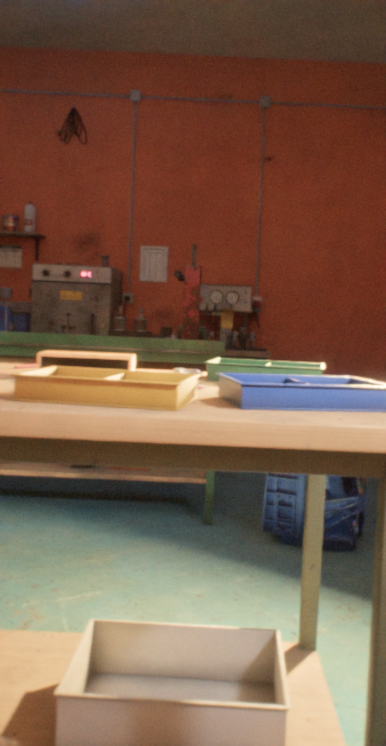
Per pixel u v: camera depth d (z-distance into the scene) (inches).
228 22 189.47
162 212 216.29
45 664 61.34
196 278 134.51
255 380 47.36
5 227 209.52
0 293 215.71
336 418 38.62
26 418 36.20
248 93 214.48
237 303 207.92
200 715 47.88
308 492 65.52
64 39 206.35
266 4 177.69
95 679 58.90
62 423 36.21
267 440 36.27
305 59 213.62
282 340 218.37
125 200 216.09
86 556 110.68
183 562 109.92
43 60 213.89
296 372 57.04
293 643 67.46
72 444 37.54
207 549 116.61
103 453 37.56
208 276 217.32
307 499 65.66
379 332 218.28
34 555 110.08
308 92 214.49
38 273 191.91
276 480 120.38
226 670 59.64
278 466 37.61
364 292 217.64
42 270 191.87
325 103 214.67
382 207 216.31
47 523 126.99
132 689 57.58
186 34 198.75
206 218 216.40
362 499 124.01
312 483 65.45
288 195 216.08
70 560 108.57
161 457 37.58
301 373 56.98
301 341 218.39
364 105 214.72
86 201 216.09
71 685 52.10
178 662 59.74
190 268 135.63
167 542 119.31
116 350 129.01
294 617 91.27
